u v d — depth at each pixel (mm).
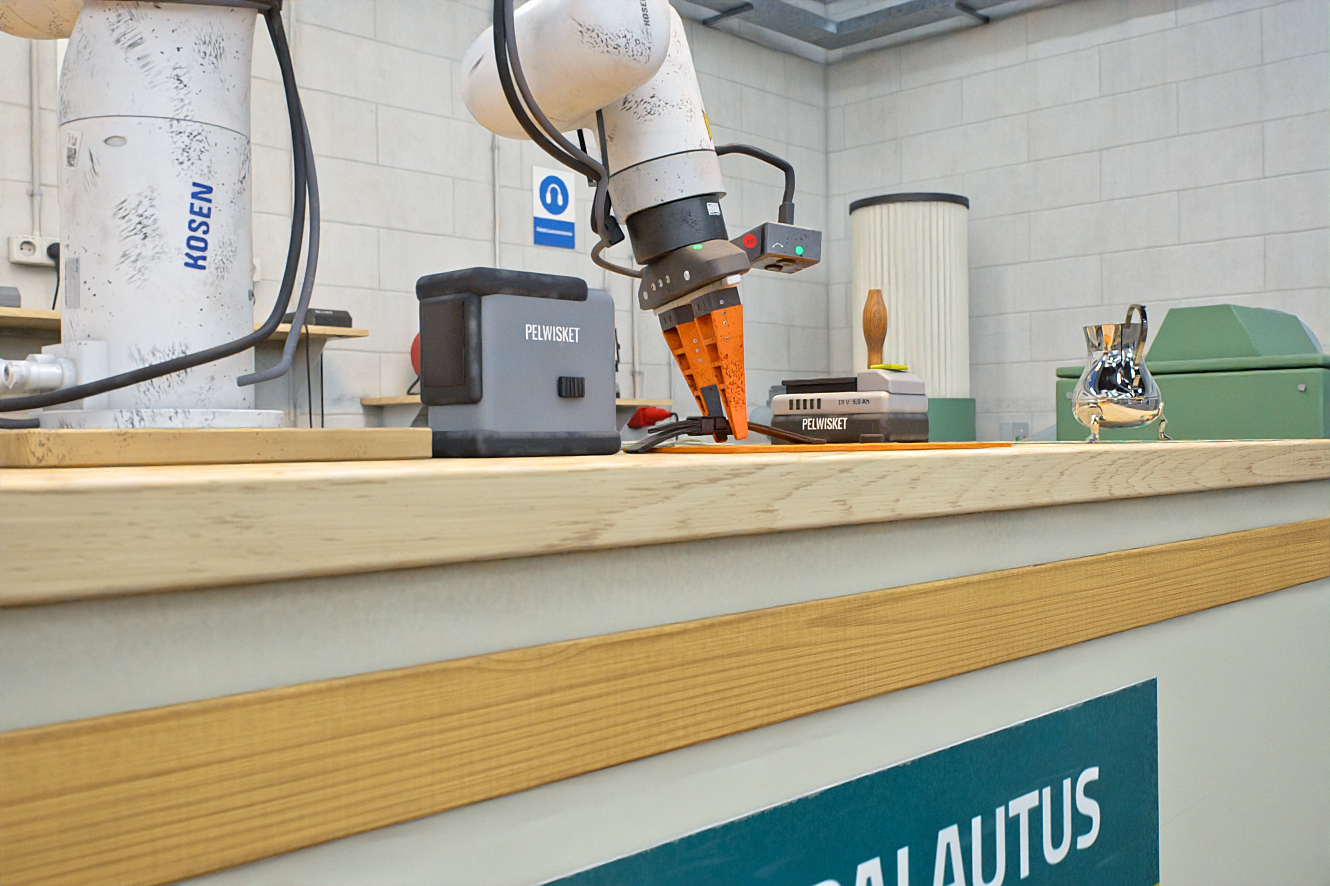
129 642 428
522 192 4564
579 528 546
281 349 3883
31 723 405
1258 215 4545
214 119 655
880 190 5652
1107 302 4935
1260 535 1152
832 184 5832
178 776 432
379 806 488
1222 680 1104
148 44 636
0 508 380
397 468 483
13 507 383
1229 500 1119
